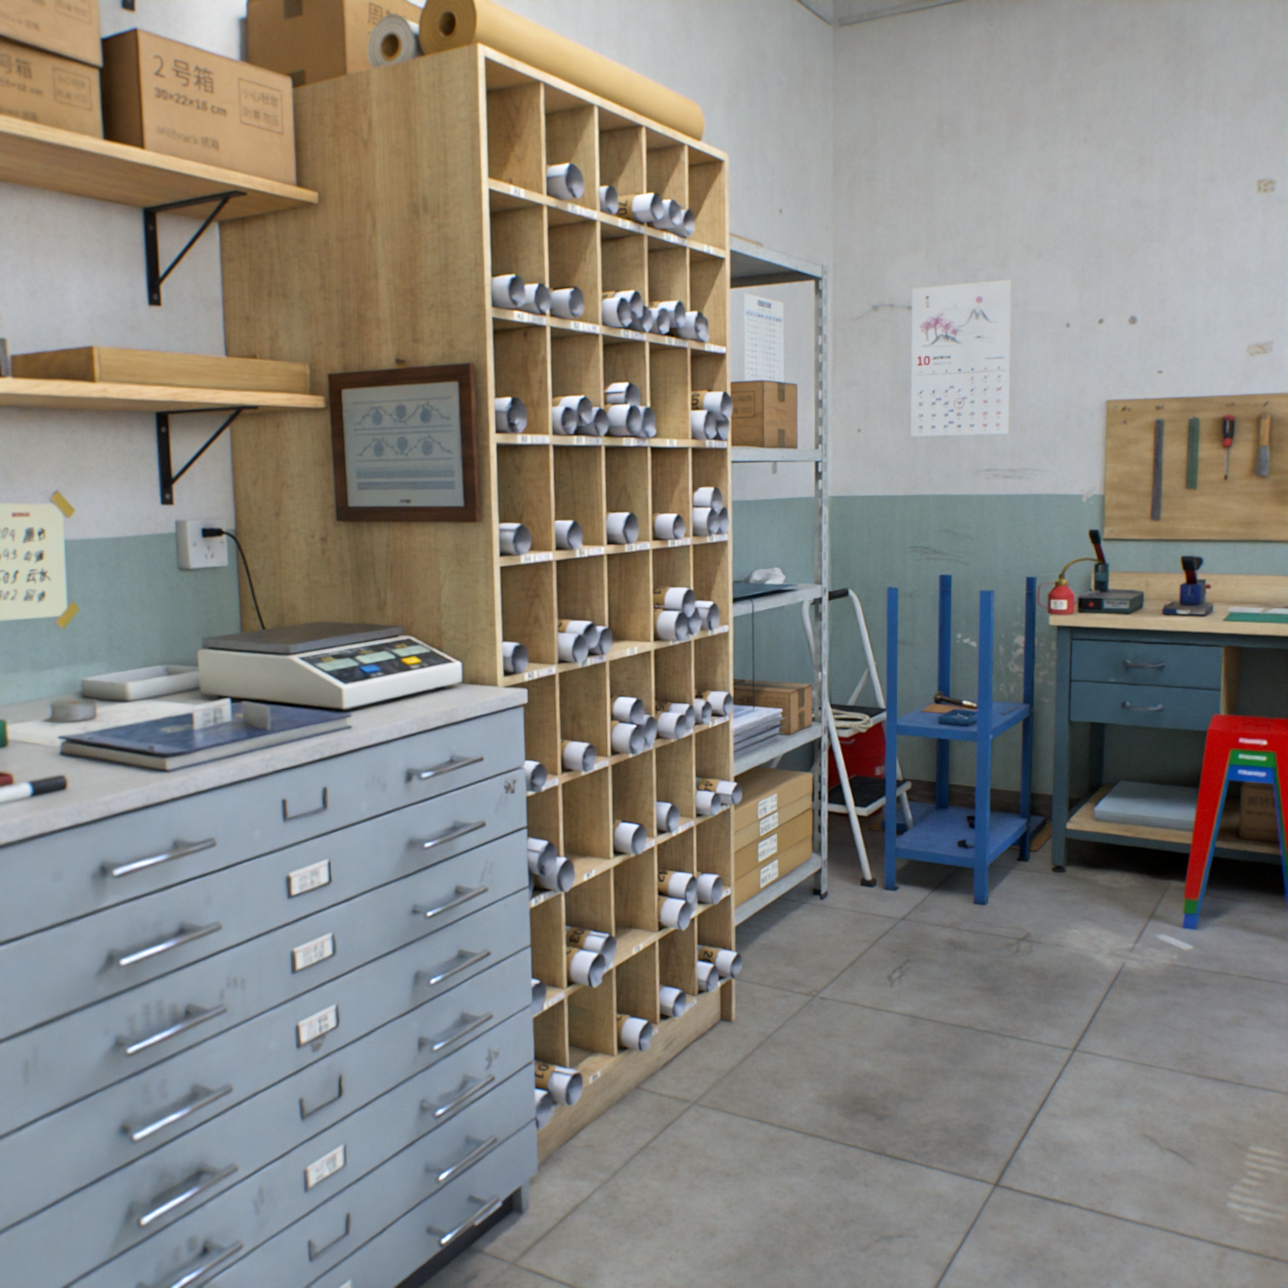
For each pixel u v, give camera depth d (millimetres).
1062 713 3843
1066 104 4166
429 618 2130
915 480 4587
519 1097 2081
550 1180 2245
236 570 2359
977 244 4371
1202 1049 2700
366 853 1739
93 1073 1385
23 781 1454
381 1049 1786
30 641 2010
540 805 2271
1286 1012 2874
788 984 3094
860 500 4705
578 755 2246
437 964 1882
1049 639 4408
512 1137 2070
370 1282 1791
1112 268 4155
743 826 3272
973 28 4289
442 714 1856
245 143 2015
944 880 3860
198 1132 1514
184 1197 1447
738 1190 2203
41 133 1698
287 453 2255
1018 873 3911
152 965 1445
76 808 1346
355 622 2219
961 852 3689
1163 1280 1931
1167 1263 1973
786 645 4480
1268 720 3452
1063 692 3834
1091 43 4103
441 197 2011
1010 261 4321
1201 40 3937
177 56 1899
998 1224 2087
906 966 3192
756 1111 2478
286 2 2222
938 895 3722
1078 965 3175
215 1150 1538
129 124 1870
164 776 1468
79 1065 1369
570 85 2154
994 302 4364
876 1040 2779
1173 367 4096
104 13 2059
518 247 2150
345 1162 1730
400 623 2165
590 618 2363
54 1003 1340
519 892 2052
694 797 2682
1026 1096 2515
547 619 2213
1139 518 4192
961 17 4305
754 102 4051
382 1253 1810
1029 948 3295
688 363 2561
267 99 2047
